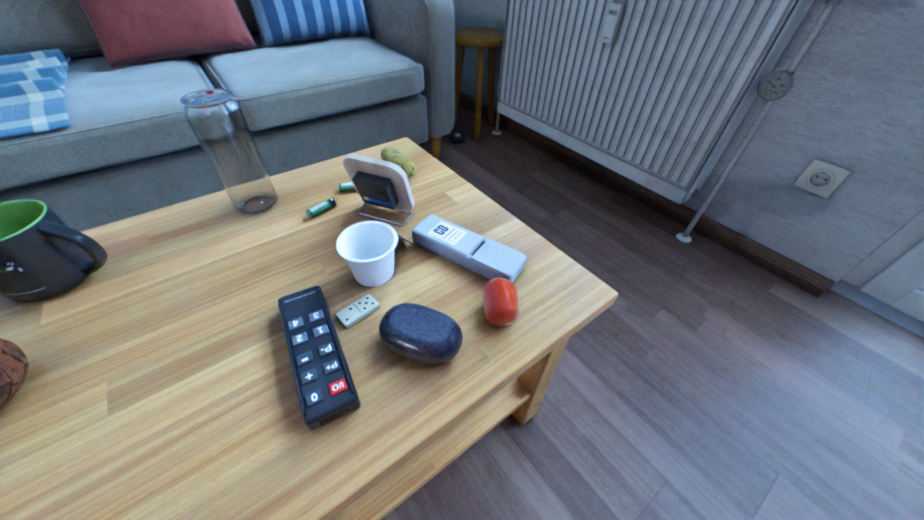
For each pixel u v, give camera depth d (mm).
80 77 968
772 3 765
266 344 388
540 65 1306
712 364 849
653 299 992
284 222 541
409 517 620
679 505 642
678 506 641
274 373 364
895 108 767
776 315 961
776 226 1031
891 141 791
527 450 702
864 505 649
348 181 628
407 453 316
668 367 841
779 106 918
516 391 631
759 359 862
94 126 790
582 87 1206
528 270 479
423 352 352
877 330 933
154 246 496
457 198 598
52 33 983
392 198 515
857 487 669
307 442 318
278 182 620
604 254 1121
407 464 543
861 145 830
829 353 879
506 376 368
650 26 971
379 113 1204
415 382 361
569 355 858
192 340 390
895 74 748
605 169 1406
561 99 1293
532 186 1396
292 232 525
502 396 624
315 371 341
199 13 1024
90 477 294
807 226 973
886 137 794
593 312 432
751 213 1069
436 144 1474
